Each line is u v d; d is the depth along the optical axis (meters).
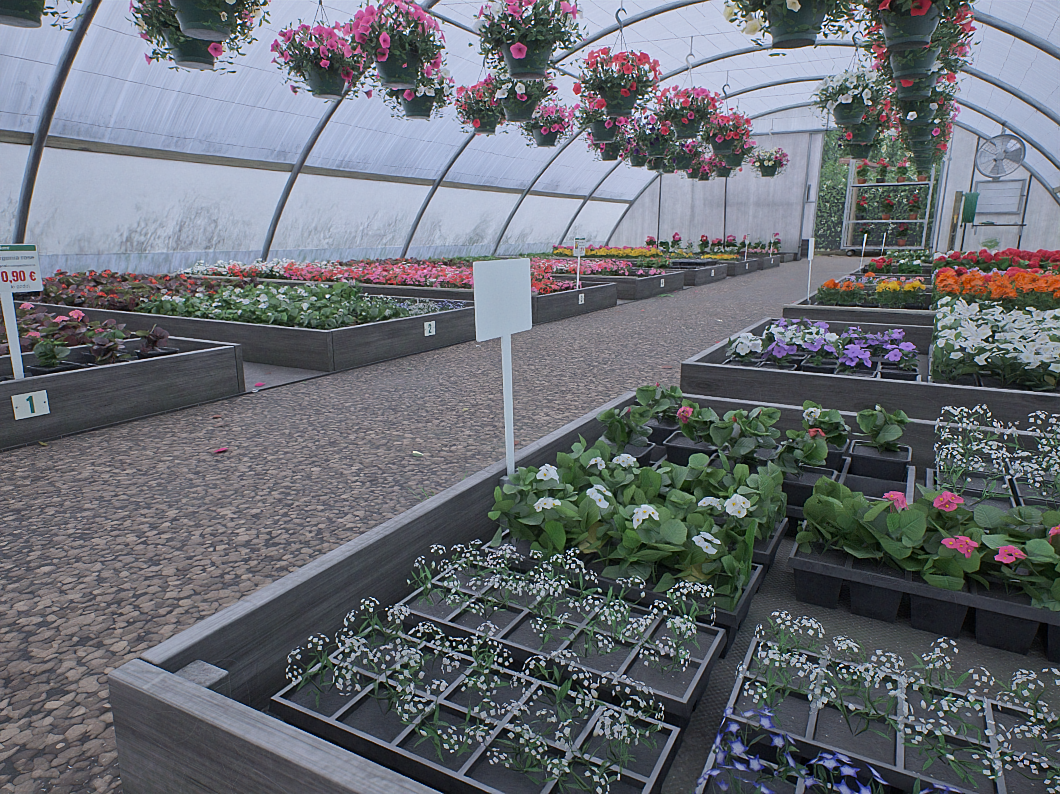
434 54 3.761
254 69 4.914
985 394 1.552
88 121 4.460
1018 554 0.753
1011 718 0.591
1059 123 6.701
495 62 3.485
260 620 0.662
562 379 2.393
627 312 4.358
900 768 0.526
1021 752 0.553
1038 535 0.815
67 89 4.223
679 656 0.658
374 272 4.825
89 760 0.682
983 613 0.777
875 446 1.225
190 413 1.940
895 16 3.254
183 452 1.602
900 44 3.305
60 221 4.809
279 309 2.887
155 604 0.957
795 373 1.729
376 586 0.807
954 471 1.092
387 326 2.718
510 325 1.014
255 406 2.018
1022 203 10.226
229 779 0.509
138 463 1.528
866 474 1.169
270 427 1.804
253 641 0.658
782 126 11.474
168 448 1.632
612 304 4.701
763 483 0.898
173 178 5.242
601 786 0.515
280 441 1.685
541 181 9.592
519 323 1.036
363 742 0.553
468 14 5.501
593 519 0.814
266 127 5.469
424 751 0.546
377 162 6.745
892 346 1.860
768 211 11.830
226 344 2.137
